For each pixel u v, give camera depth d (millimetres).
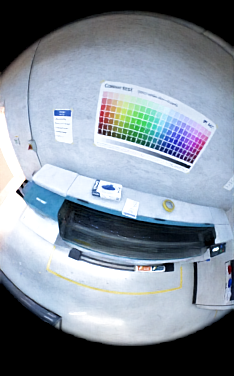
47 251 972
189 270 1232
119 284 968
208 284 671
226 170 671
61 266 902
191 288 886
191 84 331
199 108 421
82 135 657
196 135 547
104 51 233
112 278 1028
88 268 1054
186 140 588
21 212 1157
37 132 628
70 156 803
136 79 377
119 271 1147
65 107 499
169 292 883
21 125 544
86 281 871
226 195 900
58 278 717
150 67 311
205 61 171
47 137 671
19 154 843
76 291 667
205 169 717
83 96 456
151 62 286
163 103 457
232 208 1062
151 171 817
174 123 528
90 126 606
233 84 187
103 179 953
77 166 878
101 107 510
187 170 754
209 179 781
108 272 1094
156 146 659
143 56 261
